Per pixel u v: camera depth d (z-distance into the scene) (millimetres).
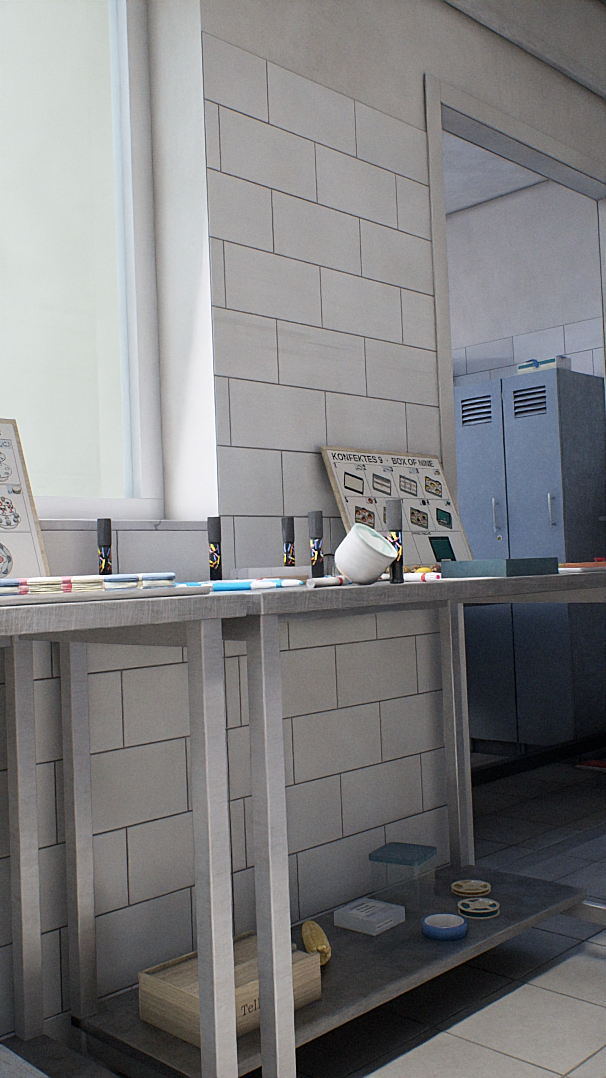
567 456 4584
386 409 2539
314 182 2395
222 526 2135
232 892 2103
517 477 4705
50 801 1813
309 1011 1750
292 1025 1427
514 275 5234
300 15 2398
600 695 4679
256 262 2247
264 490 2227
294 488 2293
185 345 2211
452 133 2978
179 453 2227
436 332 2699
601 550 4758
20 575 1660
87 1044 1758
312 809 2279
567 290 5016
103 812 1890
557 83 3239
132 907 1925
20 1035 1692
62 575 1856
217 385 2146
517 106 3061
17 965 1699
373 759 2434
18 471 1740
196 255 2184
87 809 1788
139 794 1949
